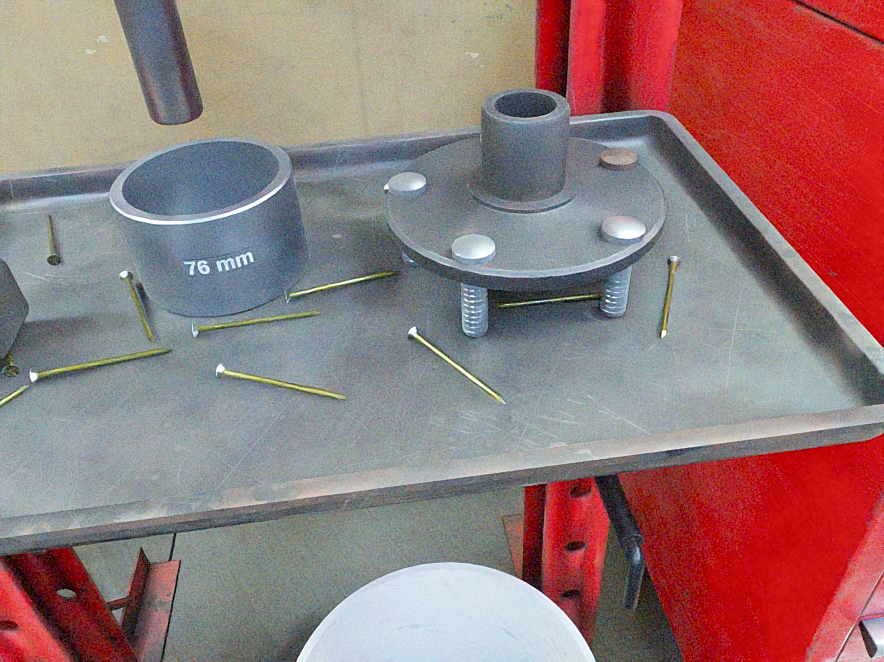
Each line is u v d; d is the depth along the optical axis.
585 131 0.475
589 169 0.367
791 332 0.334
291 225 0.363
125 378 0.327
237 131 0.920
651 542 1.010
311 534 1.284
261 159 0.386
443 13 0.865
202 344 0.343
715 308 0.349
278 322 0.357
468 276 0.310
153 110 0.481
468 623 0.845
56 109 0.876
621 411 0.301
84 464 0.293
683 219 0.411
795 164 0.558
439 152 0.389
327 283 0.380
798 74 0.540
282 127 0.924
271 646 1.121
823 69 0.510
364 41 0.873
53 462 0.294
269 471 0.285
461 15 0.869
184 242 0.332
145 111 0.891
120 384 0.328
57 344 0.348
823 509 0.575
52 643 0.764
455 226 0.332
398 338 0.343
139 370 0.331
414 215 0.341
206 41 0.851
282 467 0.287
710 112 0.686
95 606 0.887
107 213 0.446
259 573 1.226
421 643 0.866
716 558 0.794
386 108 0.926
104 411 0.315
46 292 0.385
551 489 0.713
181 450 0.296
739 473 0.714
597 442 0.264
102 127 0.896
